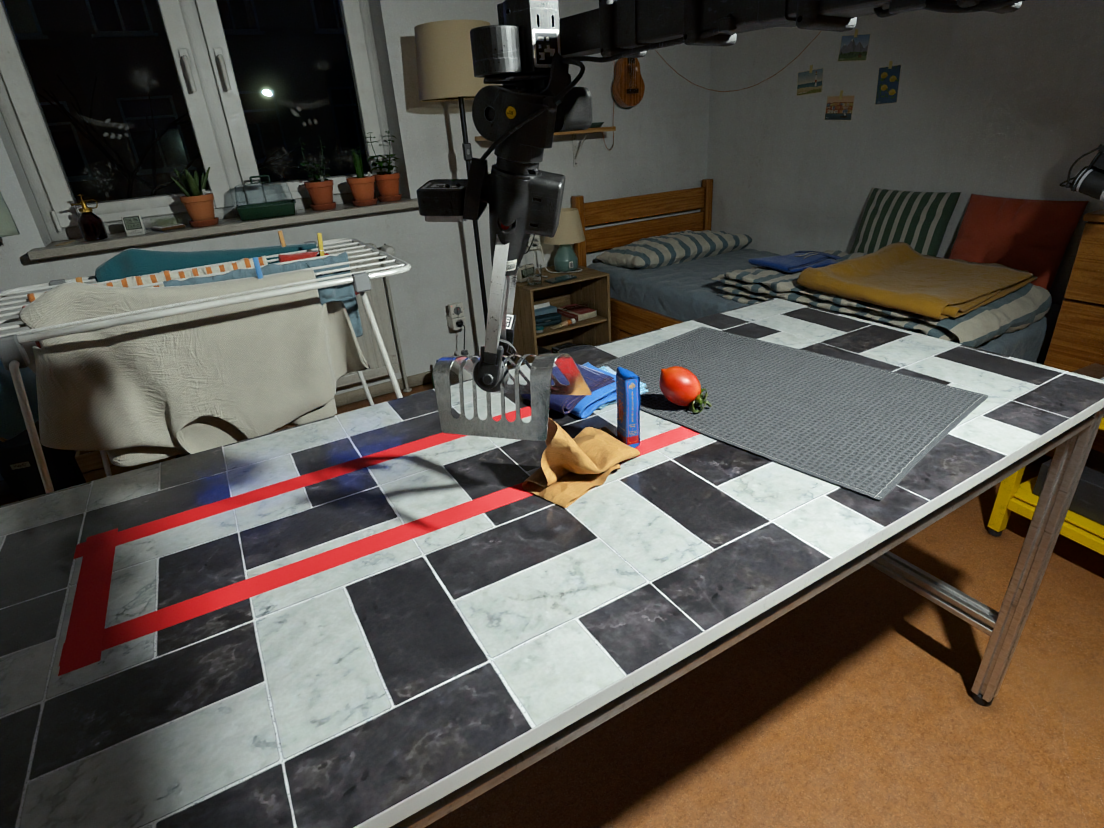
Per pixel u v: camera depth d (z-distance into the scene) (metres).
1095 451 1.677
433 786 0.439
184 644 0.576
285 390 1.291
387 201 2.713
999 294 1.927
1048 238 2.117
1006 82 2.182
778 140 3.094
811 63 2.819
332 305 1.288
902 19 2.425
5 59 2.030
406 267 1.252
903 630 1.470
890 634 1.461
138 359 1.137
